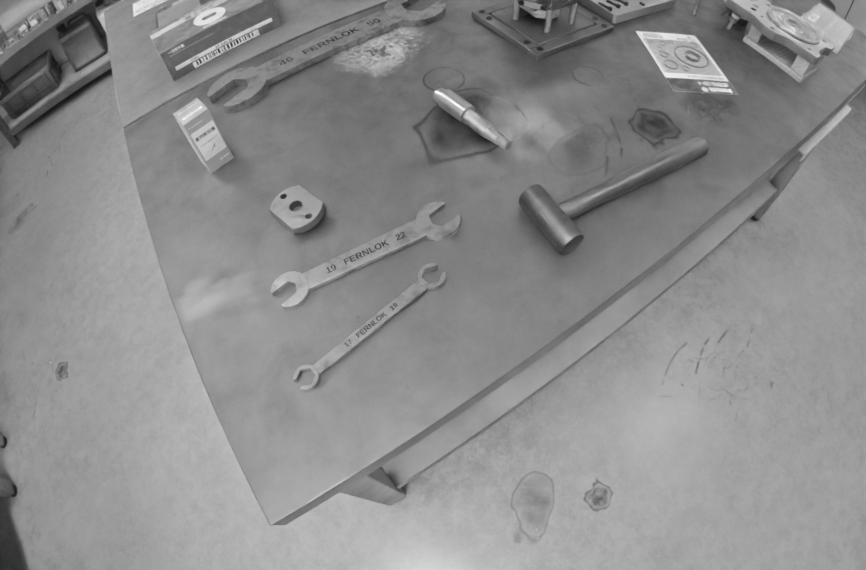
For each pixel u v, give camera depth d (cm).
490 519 110.9
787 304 134.4
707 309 135.4
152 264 153.3
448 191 56.4
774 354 126.5
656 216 53.6
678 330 132.7
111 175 178.3
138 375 132.9
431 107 64.1
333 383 45.5
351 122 63.4
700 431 117.6
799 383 121.2
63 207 171.9
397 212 55.2
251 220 55.9
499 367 45.6
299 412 44.2
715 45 72.4
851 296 134.0
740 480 109.7
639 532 106.3
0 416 125.4
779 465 110.2
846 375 120.5
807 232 147.9
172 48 68.1
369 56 71.3
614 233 52.6
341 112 64.6
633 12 74.4
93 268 154.3
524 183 56.6
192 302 50.7
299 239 54.1
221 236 55.0
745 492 107.9
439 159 59.1
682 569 100.2
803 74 66.3
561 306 48.5
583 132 60.7
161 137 65.4
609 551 104.7
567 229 49.1
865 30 178.6
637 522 107.6
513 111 63.1
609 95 64.6
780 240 146.6
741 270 141.4
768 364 125.2
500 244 52.4
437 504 113.3
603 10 74.5
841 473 105.8
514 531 109.0
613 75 67.0
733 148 59.1
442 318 48.4
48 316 145.0
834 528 98.1
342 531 110.6
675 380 125.3
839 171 163.2
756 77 67.9
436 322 48.2
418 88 66.4
